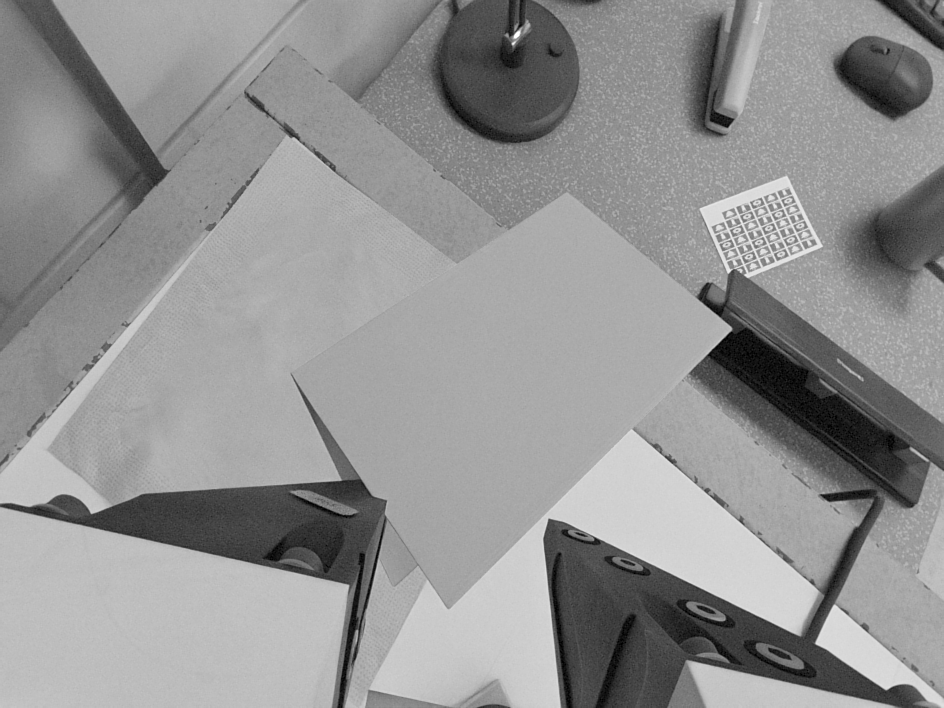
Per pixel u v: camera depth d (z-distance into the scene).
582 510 0.346
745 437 0.366
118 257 0.350
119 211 0.481
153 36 0.417
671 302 0.130
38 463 0.320
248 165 0.374
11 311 0.441
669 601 0.080
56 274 0.459
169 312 0.346
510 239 0.139
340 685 0.069
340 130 0.387
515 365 0.118
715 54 0.659
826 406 0.561
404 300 0.126
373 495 0.101
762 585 0.346
